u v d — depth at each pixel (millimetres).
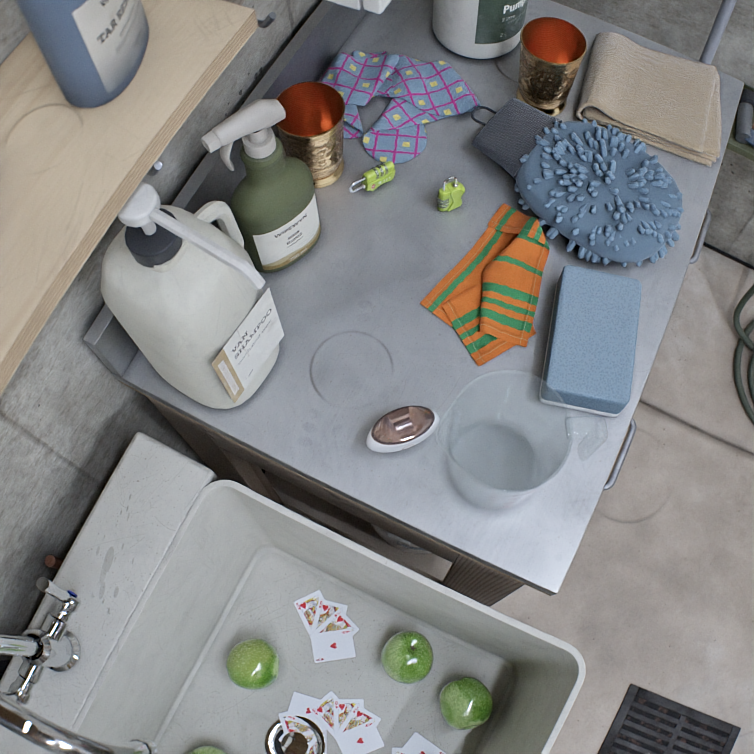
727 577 1693
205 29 561
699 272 1964
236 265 623
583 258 980
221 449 1144
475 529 869
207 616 1120
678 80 1054
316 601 1184
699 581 1694
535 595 1703
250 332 815
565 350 883
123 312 748
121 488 938
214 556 1047
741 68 1433
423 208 1011
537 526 867
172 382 905
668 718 1585
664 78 1055
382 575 970
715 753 1549
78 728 837
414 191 1021
